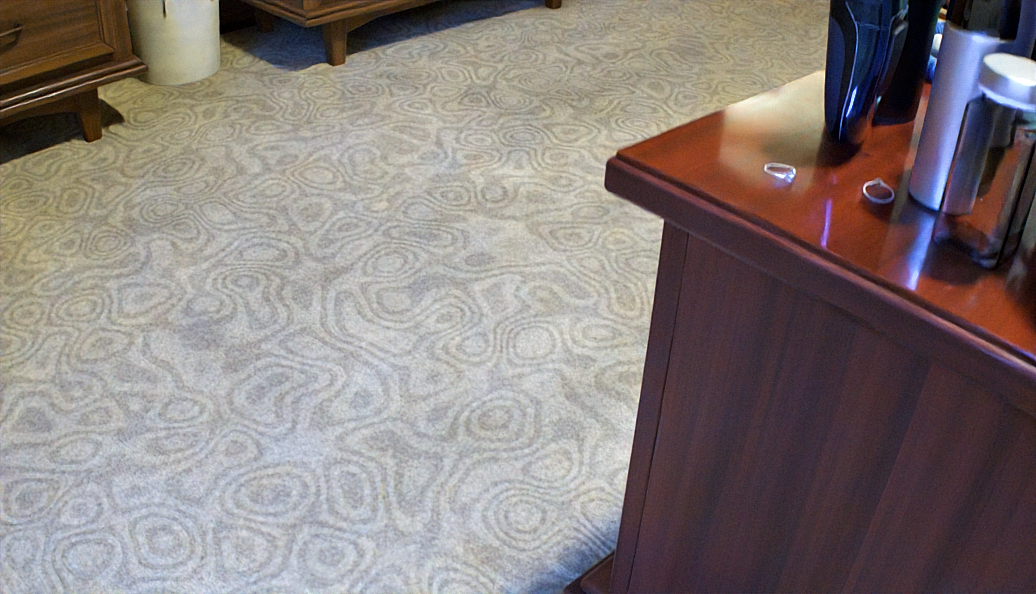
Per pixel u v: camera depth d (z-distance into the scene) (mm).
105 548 922
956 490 471
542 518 995
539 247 1462
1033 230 498
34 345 1206
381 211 1543
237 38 2282
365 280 1370
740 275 538
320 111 1887
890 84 599
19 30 1491
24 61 1551
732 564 635
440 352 1233
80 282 1340
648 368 627
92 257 1400
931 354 435
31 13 1520
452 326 1282
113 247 1427
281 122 1839
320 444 1078
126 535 940
